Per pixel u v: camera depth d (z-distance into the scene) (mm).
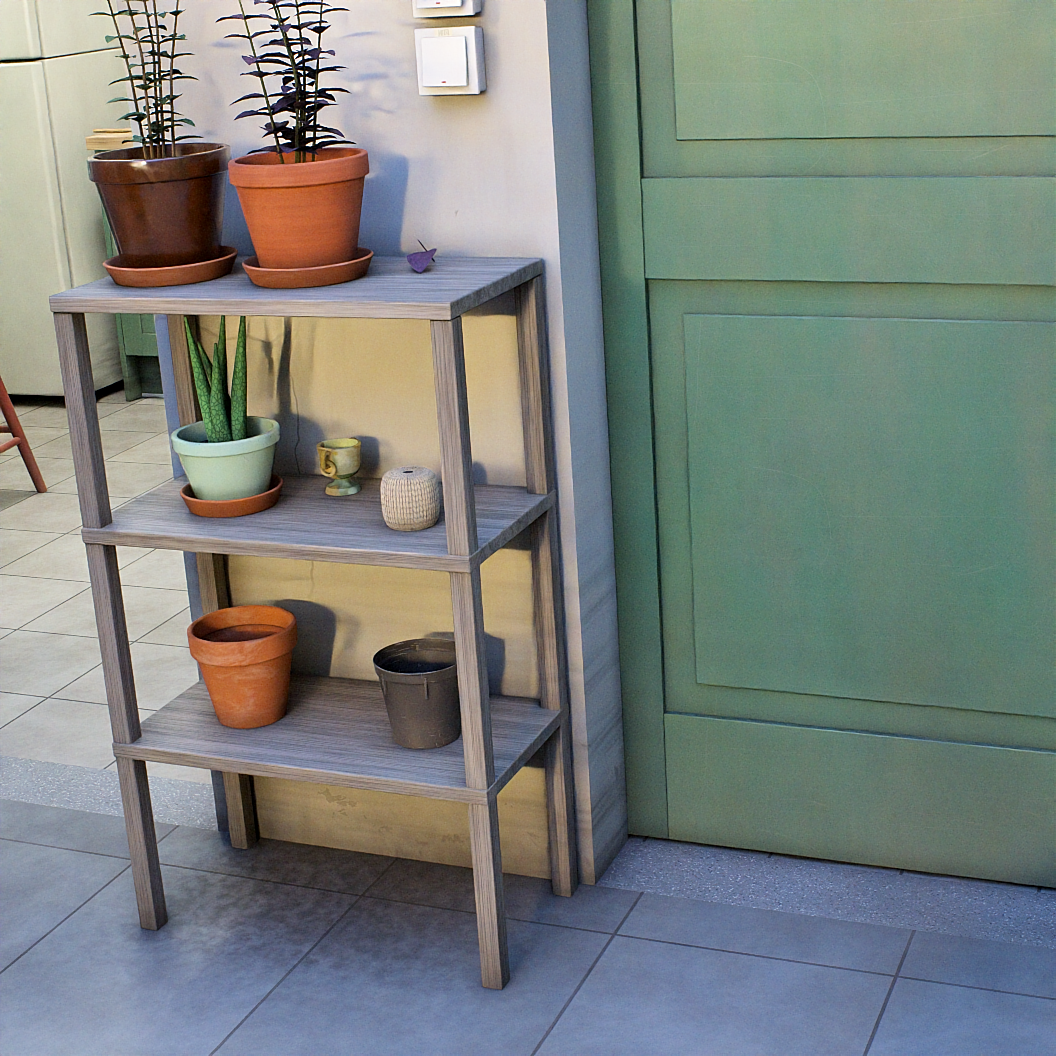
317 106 2376
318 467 2713
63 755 3321
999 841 2656
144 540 2485
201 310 2339
